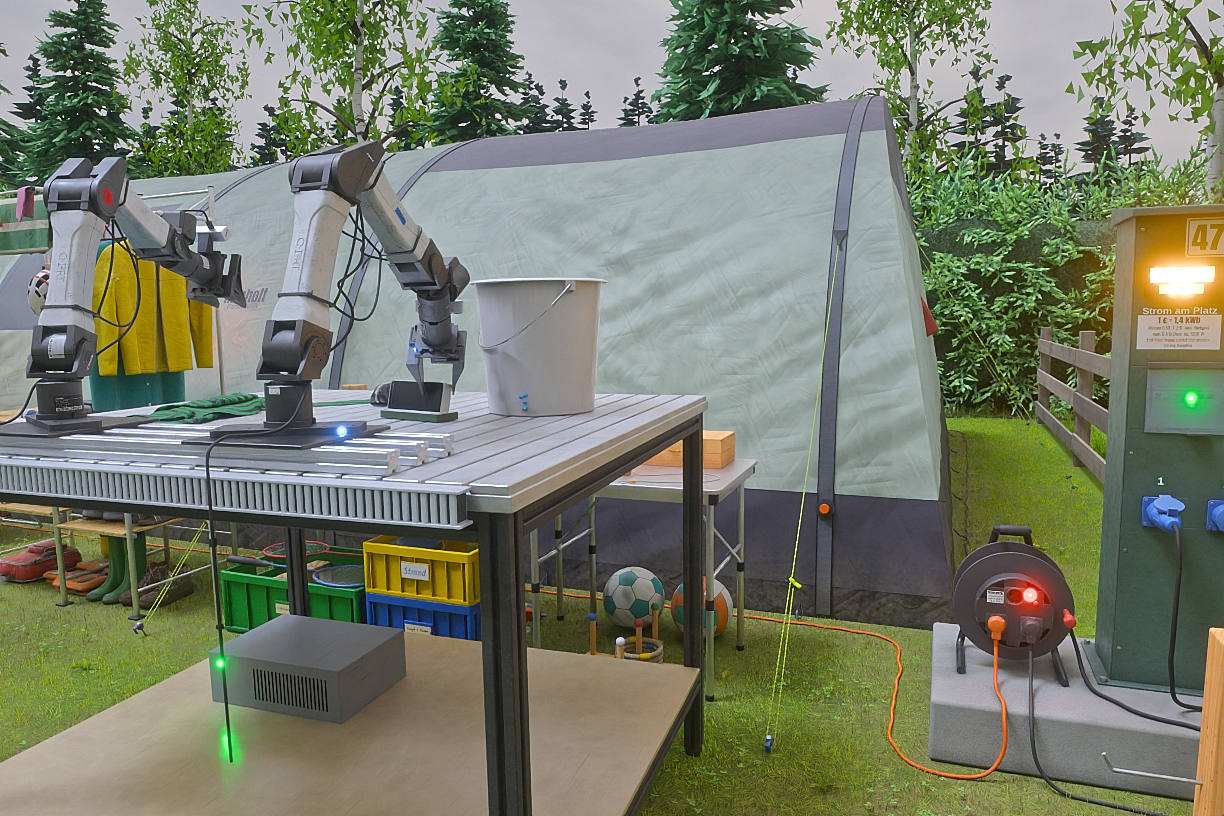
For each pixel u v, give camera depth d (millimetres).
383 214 1284
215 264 1732
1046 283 8068
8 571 3411
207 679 1942
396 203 1308
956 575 2208
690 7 14218
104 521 3141
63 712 2261
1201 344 1861
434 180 4157
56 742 1645
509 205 3821
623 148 3987
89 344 1286
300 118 16503
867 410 2847
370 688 1814
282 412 1103
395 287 3749
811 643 2690
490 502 942
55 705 2303
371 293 3780
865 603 2849
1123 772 736
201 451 1086
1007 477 5315
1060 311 8010
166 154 21955
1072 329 8339
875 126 3461
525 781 1011
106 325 2905
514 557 966
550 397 1574
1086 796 1797
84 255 1304
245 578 2795
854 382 2876
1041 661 2138
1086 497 4703
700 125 4088
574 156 4031
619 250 3431
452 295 1494
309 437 1087
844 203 3148
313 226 1144
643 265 3347
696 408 1831
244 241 4330
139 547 3248
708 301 3173
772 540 2957
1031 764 1875
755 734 2109
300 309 1118
